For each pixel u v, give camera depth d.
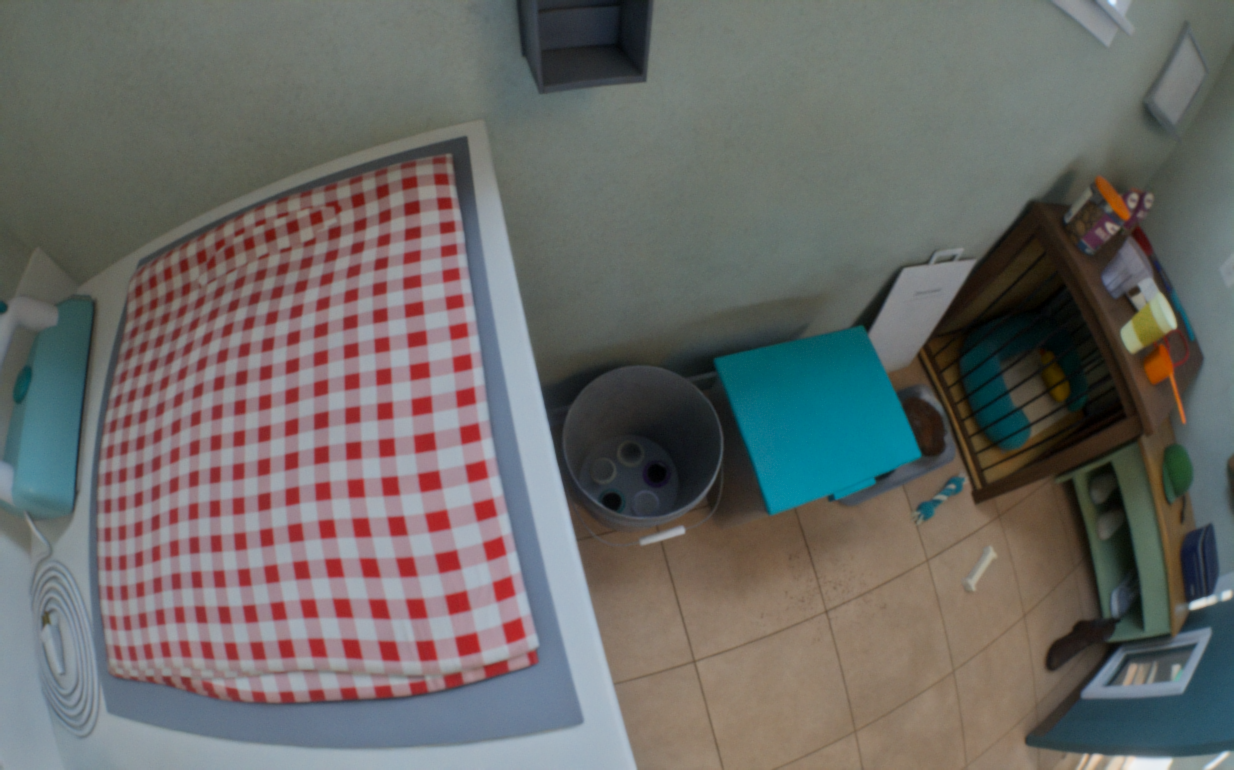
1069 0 0.236
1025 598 1.007
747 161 0.570
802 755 0.895
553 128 0.466
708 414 0.918
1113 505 0.972
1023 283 1.101
